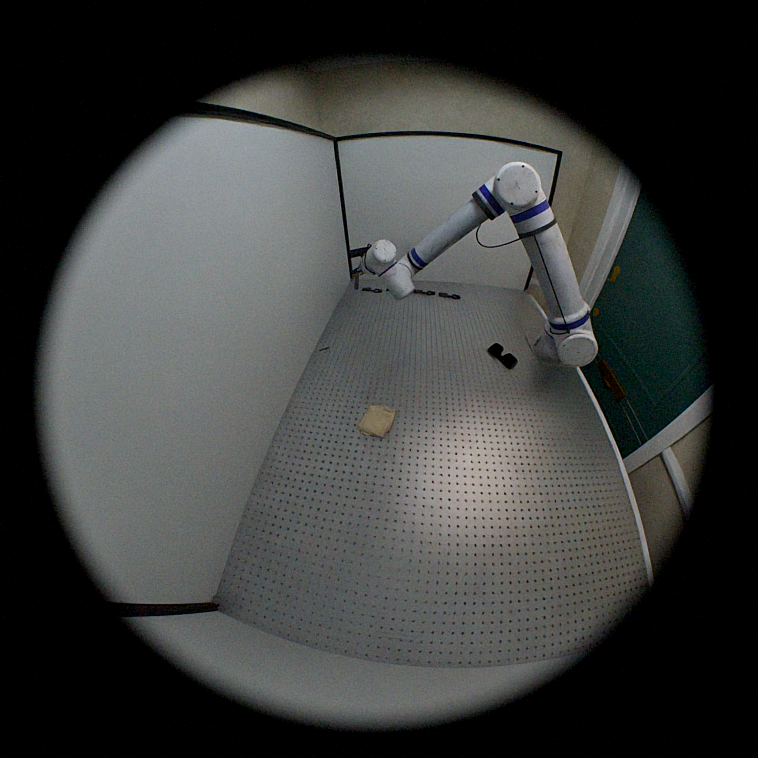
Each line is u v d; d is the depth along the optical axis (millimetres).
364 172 1070
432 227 1271
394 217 1260
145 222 260
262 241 610
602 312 1046
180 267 363
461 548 533
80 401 208
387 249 818
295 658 315
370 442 768
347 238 1386
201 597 405
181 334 398
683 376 534
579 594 389
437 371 962
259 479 700
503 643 357
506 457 691
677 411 562
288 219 721
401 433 782
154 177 240
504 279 1430
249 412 658
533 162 836
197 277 412
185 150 271
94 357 227
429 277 1535
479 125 813
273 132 495
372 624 427
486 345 1058
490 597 440
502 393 863
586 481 593
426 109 799
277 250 697
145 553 291
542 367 943
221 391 536
